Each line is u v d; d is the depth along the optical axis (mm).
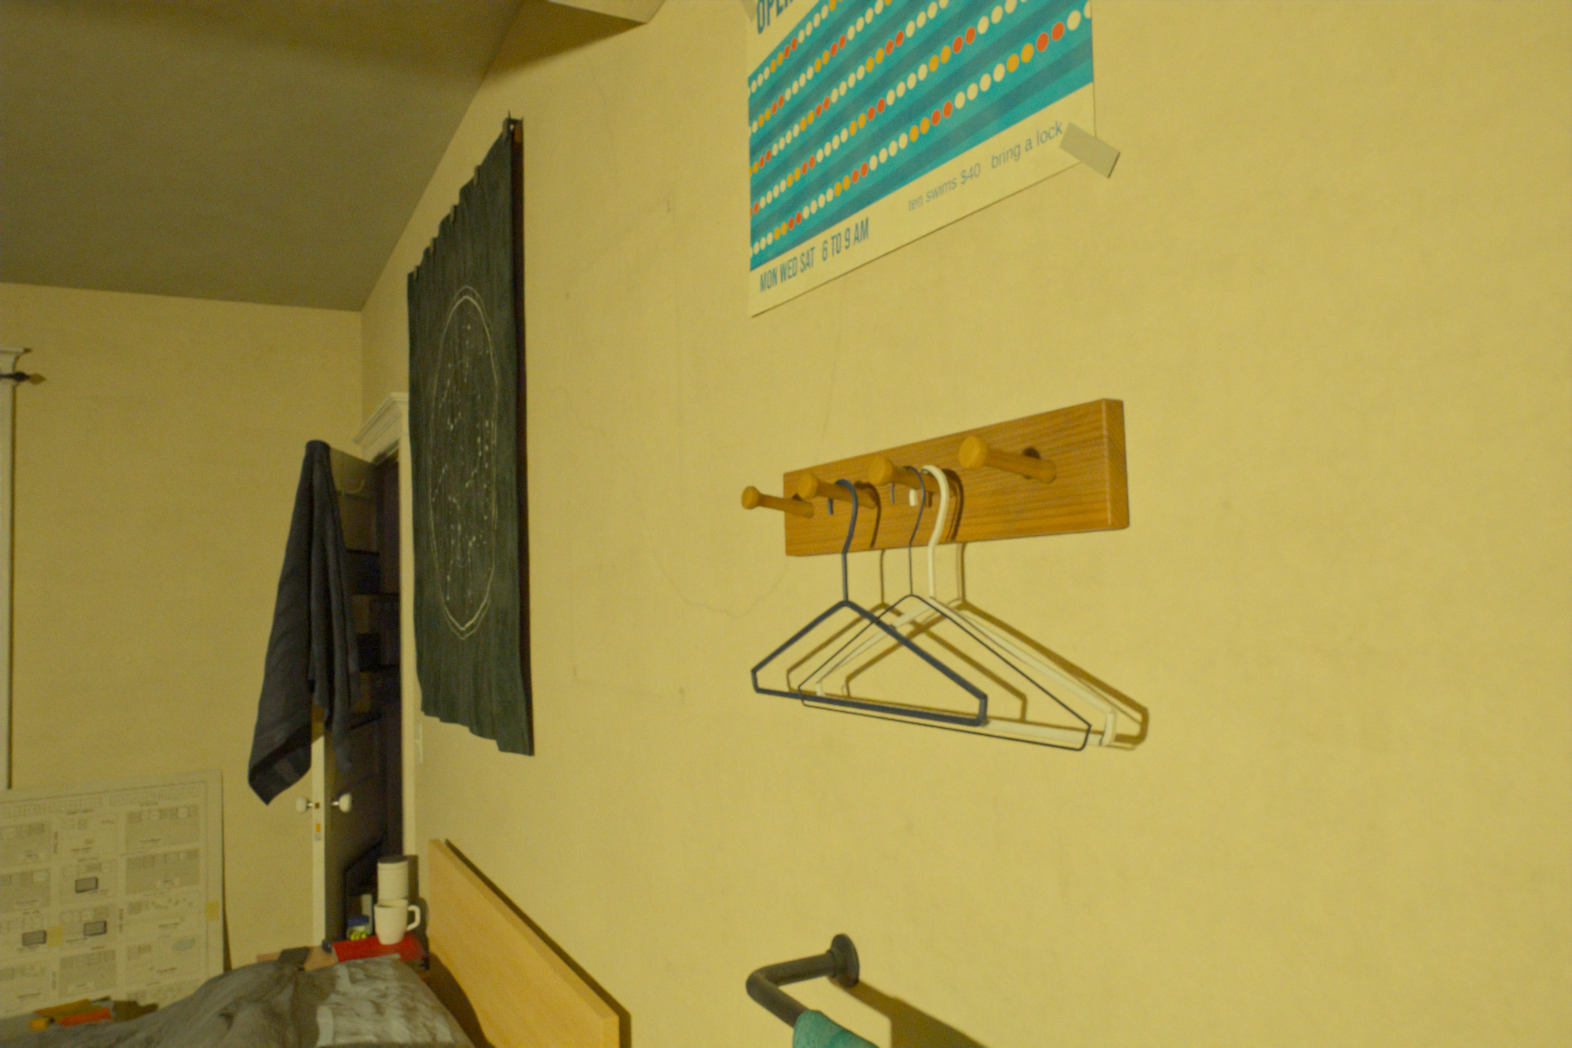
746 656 1299
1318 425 631
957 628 934
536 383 2124
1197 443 708
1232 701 684
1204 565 703
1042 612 839
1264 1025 663
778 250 1222
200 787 4121
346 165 2996
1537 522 527
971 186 912
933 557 895
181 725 4116
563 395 1963
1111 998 776
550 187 2037
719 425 1367
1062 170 820
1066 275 816
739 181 1316
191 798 4102
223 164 2962
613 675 1723
